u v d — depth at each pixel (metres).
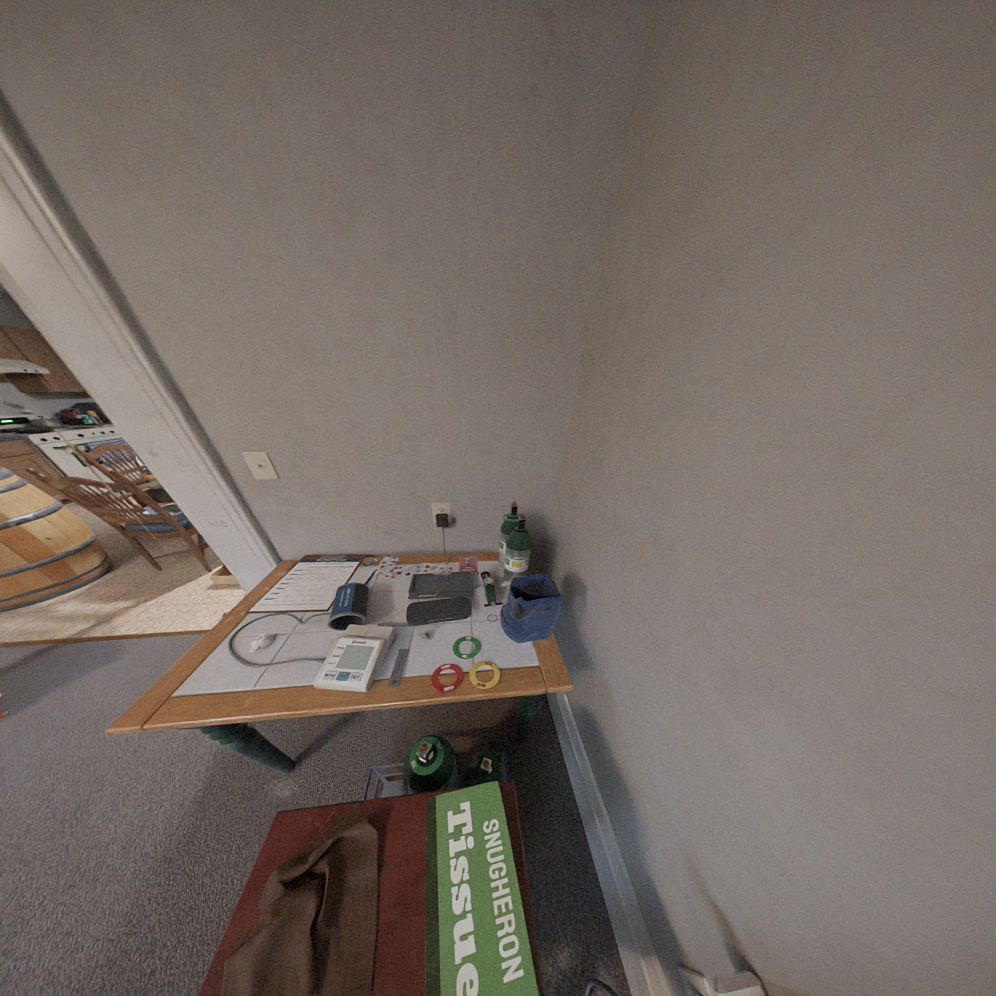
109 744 0.984
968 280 0.184
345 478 0.899
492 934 0.325
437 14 0.439
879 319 0.223
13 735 1.003
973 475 0.184
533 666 0.654
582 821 0.830
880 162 0.219
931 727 0.205
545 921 0.673
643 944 0.553
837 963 0.264
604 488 0.667
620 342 0.579
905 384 0.211
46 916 0.665
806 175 0.265
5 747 0.969
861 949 0.247
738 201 0.329
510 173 0.545
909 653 0.214
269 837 0.435
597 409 0.686
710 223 0.366
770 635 0.312
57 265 0.545
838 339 0.247
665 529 0.469
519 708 0.813
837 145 0.243
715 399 0.368
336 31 0.439
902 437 0.213
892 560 0.221
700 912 0.425
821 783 0.271
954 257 0.188
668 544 0.463
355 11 0.431
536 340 0.720
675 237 0.425
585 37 0.464
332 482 0.903
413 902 0.383
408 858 0.419
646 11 0.455
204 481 0.836
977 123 0.178
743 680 0.345
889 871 0.228
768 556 0.311
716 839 0.392
